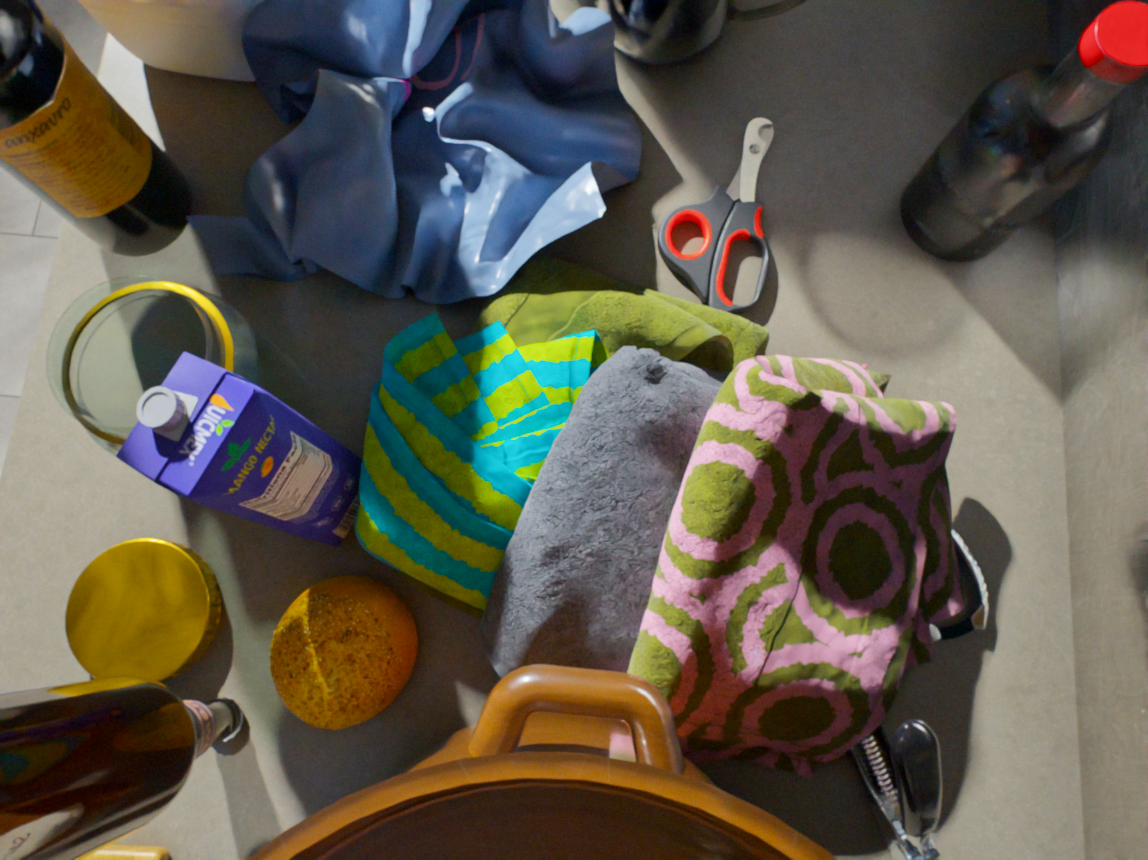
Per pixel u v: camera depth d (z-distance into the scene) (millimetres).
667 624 365
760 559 368
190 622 426
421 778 203
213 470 298
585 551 380
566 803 224
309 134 440
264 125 506
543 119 468
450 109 464
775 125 500
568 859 221
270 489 339
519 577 384
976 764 418
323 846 216
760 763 416
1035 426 456
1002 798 415
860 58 509
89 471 460
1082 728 417
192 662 435
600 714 275
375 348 473
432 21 448
